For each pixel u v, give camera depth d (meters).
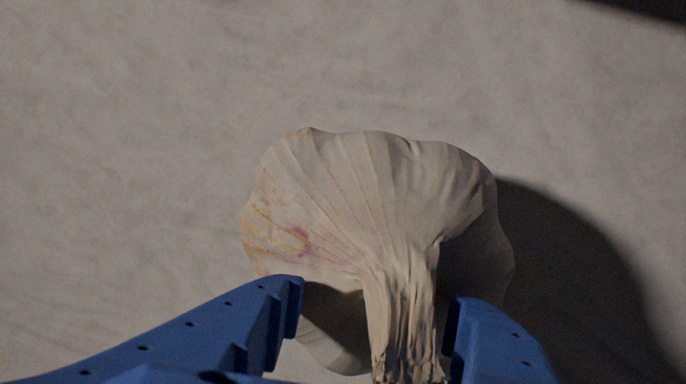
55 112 0.172
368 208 0.127
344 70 0.163
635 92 0.158
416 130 0.165
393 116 0.164
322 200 0.131
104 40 0.166
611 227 0.167
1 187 0.179
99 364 0.079
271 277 0.119
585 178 0.164
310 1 0.159
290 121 0.167
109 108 0.171
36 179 0.178
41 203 0.179
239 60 0.164
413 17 0.158
